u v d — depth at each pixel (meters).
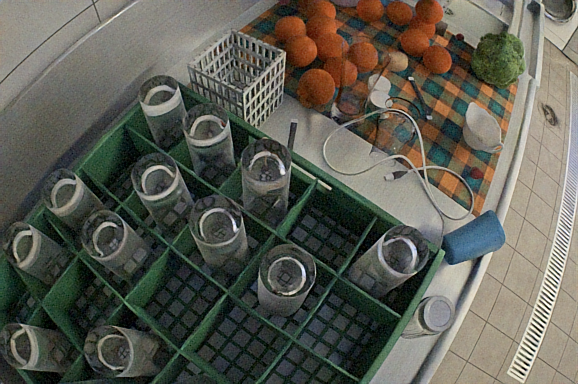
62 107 0.503
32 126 0.464
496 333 1.274
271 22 0.763
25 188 0.514
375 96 0.651
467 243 0.493
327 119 0.647
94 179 0.476
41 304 0.393
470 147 0.635
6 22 0.326
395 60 0.670
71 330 0.405
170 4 0.573
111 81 0.572
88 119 0.576
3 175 0.452
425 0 0.665
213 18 0.706
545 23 2.169
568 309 1.300
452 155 0.625
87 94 0.539
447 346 0.467
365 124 0.644
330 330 0.491
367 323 0.496
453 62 0.742
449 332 0.477
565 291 1.344
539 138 1.753
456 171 0.610
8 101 0.407
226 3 0.706
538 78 0.763
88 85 0.529
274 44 0.729
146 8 0.531
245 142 0.544
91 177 0.477
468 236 0.497
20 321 0.462
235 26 0.756
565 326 1.261
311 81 0.611
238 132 0.533
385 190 0.589
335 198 0.503
